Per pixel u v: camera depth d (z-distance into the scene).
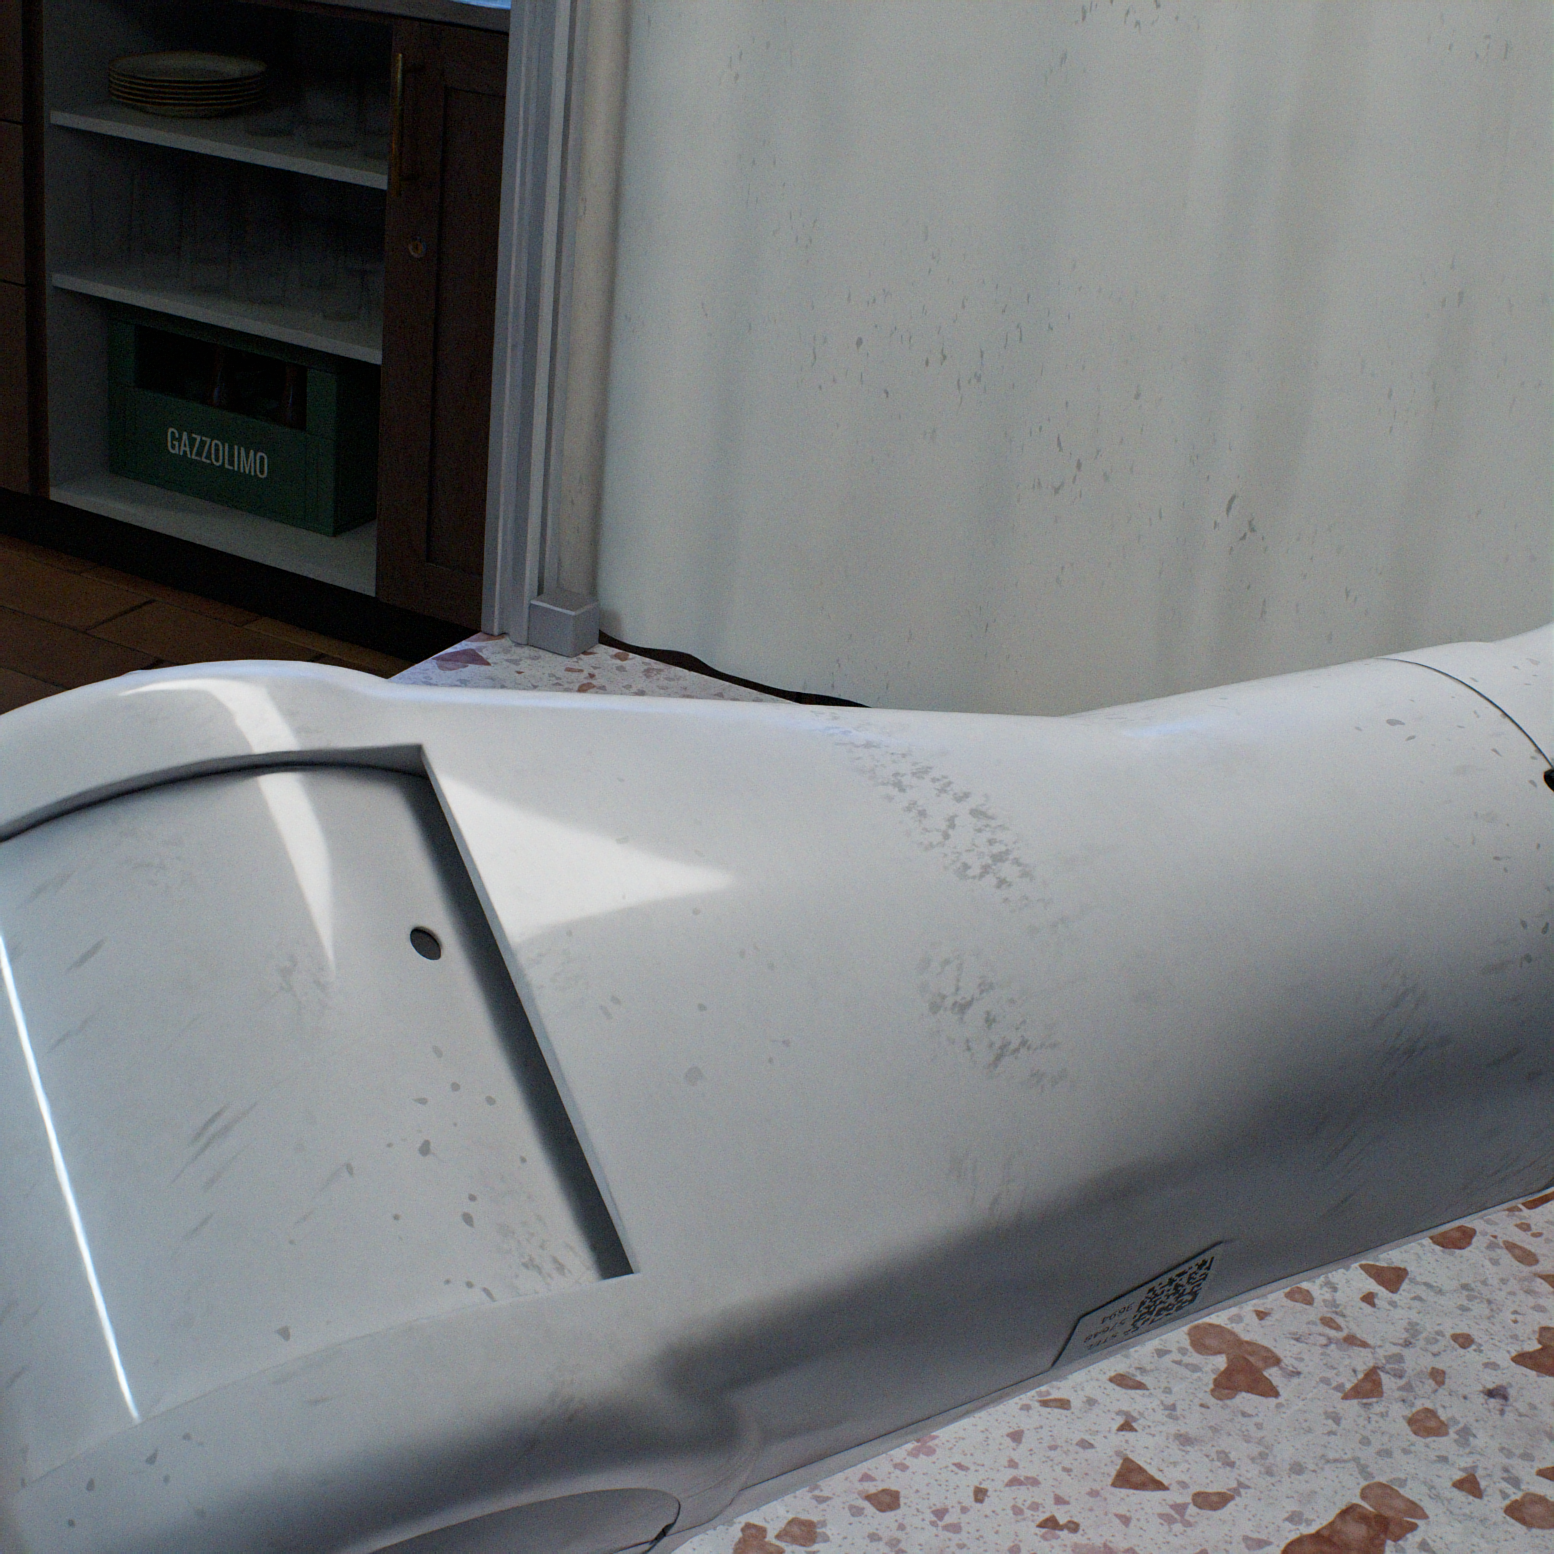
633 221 1.306
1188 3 1.124
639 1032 0.249
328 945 0.243
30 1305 0.225
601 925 0.255
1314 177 1.123
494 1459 0.218
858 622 1.328
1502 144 1.080
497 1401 0.219
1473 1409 0.841
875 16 1.201
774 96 1.245
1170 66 1.137
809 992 0.261
